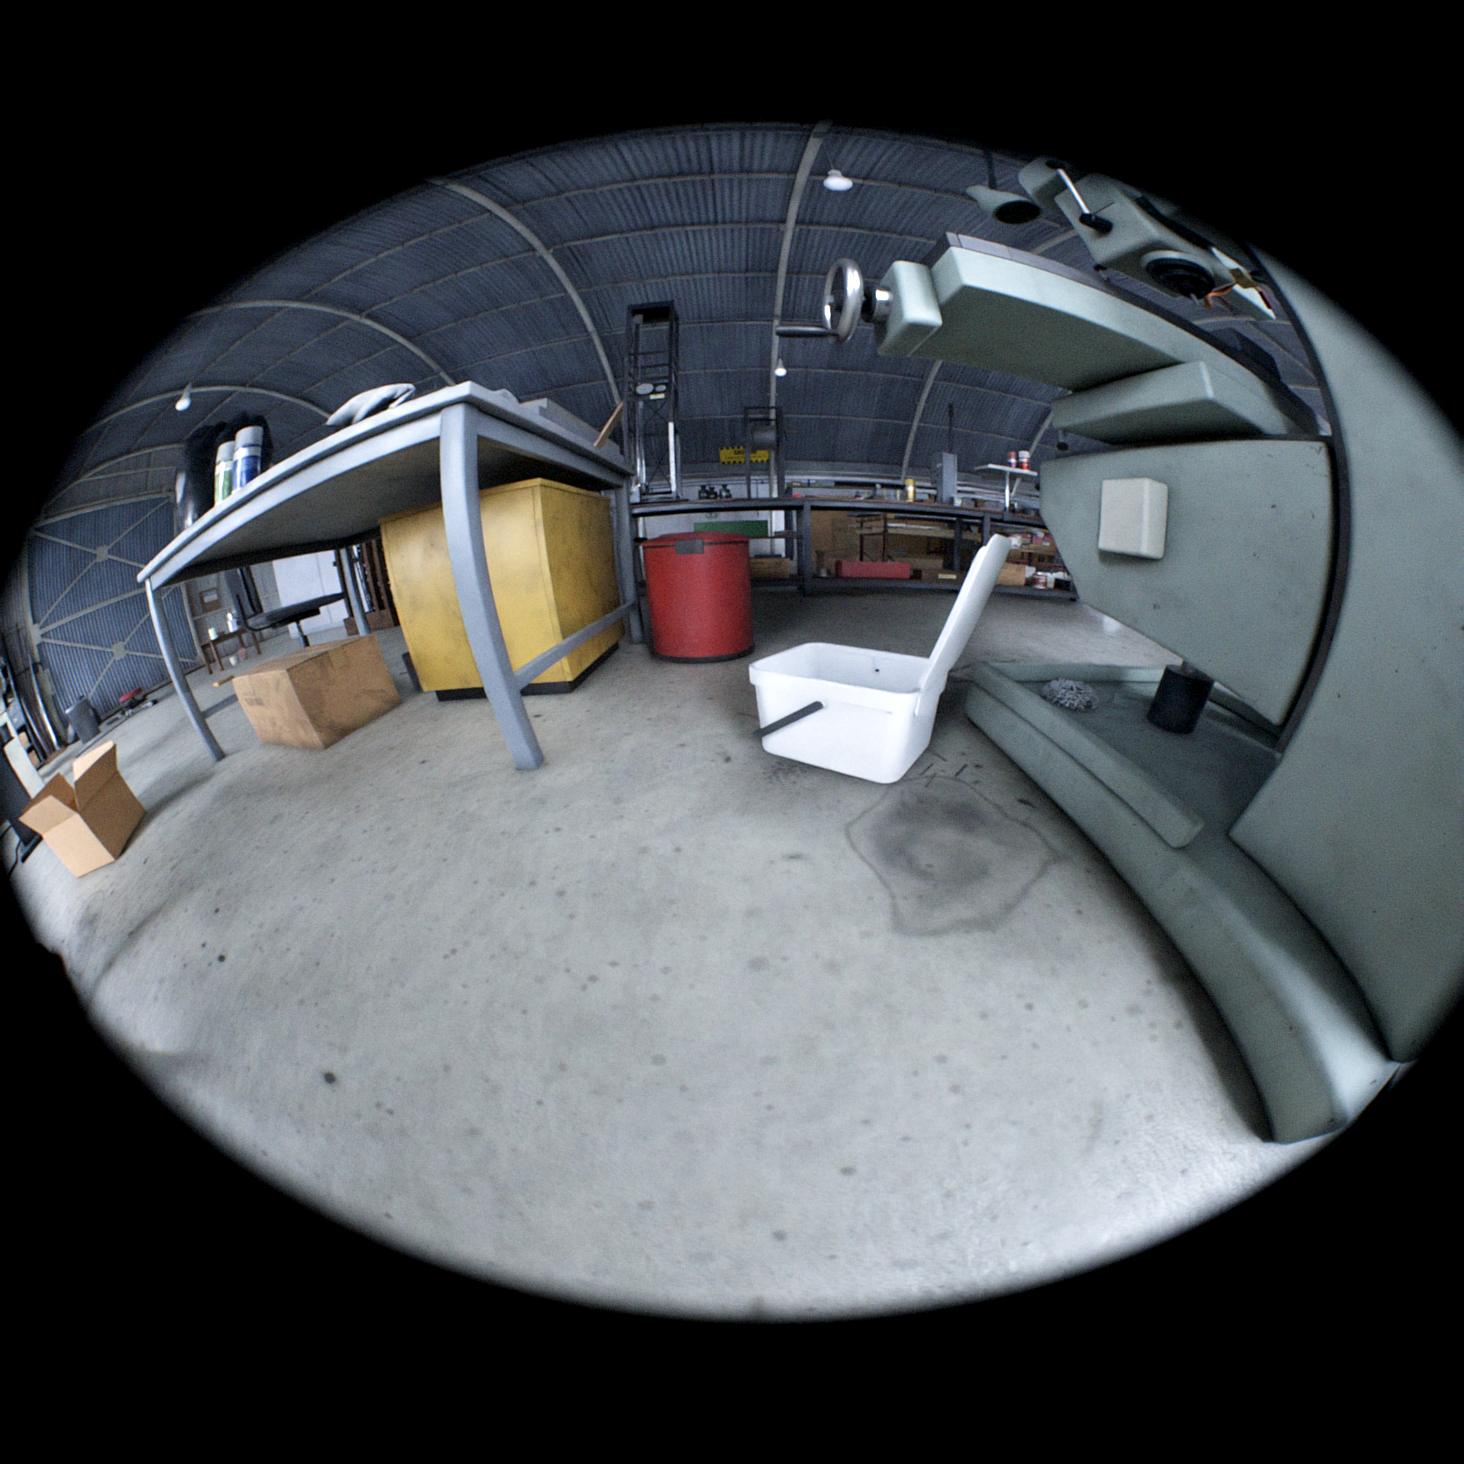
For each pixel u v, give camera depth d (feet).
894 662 2.340
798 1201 0.305
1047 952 1.047
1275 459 0.555
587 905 1.347
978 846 1.600
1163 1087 0.399
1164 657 4.493
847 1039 0.846
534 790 2.052
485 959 1.050
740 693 3.279
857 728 1.955
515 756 2.188
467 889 1.356
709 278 7.669
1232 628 1.089
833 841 1.693
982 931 1.183
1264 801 0.869
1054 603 8.752
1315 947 0.434
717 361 14.376
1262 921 0.637
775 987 1.041
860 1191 0.326
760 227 4.067
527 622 2.957
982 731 2.584
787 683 2.014
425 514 2.355
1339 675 0.569
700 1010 0.956
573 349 11.874
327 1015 0.612
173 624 8.453
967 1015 0.875
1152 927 1.027
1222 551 1.024
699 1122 0.576
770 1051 0.818
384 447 1.171
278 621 3.682
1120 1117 0.360
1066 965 0.977
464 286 4.597
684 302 9.409
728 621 3.892
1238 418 0.565
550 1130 0.478
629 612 4.671
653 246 4.888
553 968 1.061
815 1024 0.904
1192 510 1.089
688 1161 0.440
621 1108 0.598
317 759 2.291
